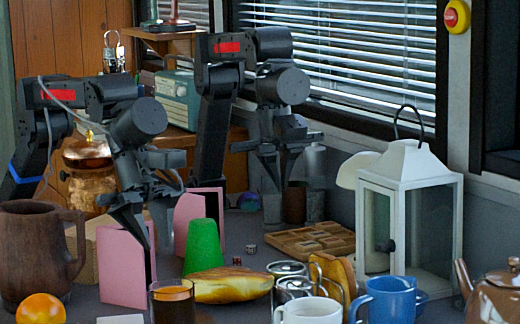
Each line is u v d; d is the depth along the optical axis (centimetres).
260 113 161.3
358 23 190.4
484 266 159.0
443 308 156.0
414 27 173.6
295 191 205.3
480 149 155.8
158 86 249.0
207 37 180.4
